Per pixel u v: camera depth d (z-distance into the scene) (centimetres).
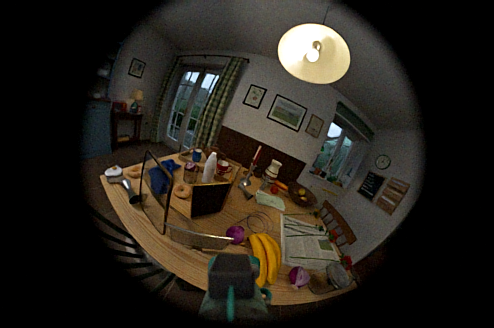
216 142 137.5
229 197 45.9
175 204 26.9
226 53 109.4
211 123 127.1
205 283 9.2
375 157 89.1
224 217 33.1
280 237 31.4
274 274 12.8
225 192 30.9
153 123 138.5
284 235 32.4
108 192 10.6
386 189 53.6
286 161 129.4
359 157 116.9
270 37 66.2
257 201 50.7
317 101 108.5
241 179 66.7
